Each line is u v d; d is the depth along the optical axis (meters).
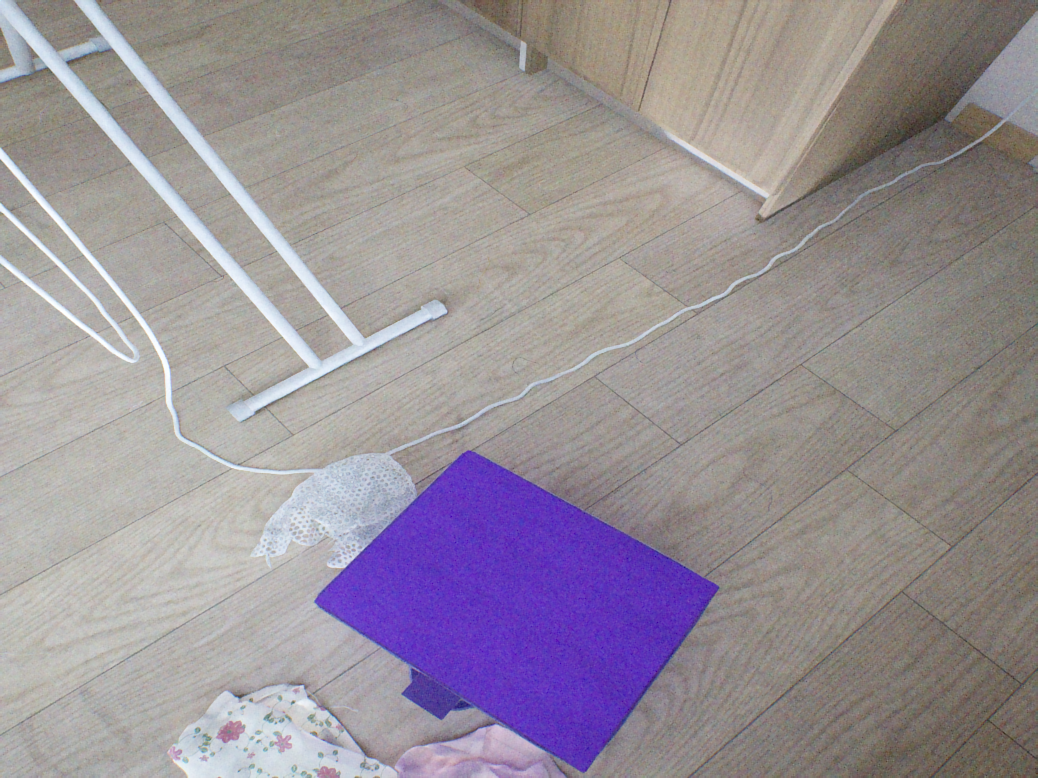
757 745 0.945
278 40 1.646
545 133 1.524
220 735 0.882
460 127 1.523
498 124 1.532
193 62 1.595
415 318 1.235
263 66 1.597
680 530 1.091
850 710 0.971
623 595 0.812
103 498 1.079
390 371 1.212
